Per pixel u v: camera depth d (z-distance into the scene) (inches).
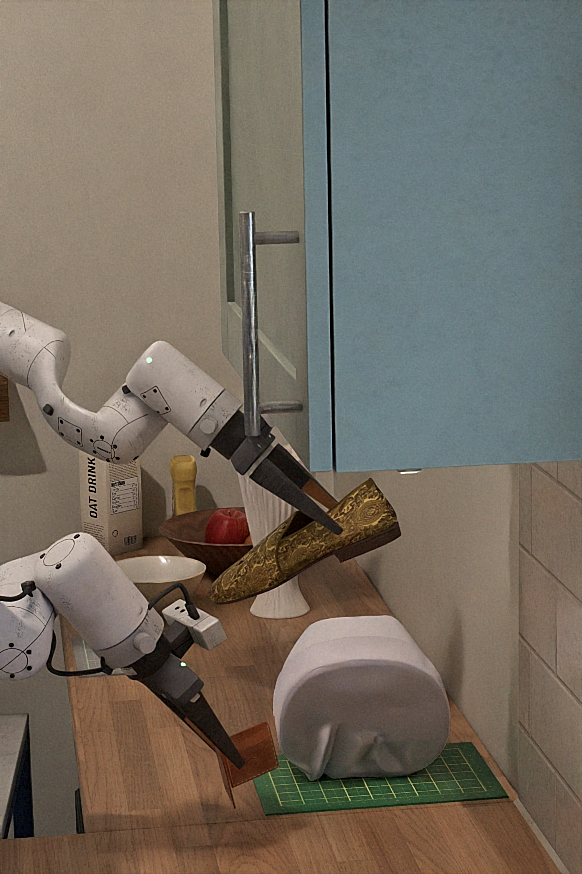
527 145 59.59
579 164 59.91
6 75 130.14
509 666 91.00
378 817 87.60
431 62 58.74
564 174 59.91
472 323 60.36
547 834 84.33
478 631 96.81
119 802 89.92
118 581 81.76
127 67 131.11
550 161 59.77
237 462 96.72
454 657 102.43
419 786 90.80
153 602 83.01
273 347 68.92
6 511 135.46
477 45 58.83
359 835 85.69
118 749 96.55
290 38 60.10
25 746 114.84
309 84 58.43
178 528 129.58
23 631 79.63
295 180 60.48
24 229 132.13
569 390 61.17
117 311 133.98
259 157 70.98
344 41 58.27
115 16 130.40
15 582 82.03
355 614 117.86
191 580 116.72
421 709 90.30
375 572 123.77
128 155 132.17
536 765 85.60
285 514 115.92
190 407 97.64
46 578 80.87
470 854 83.50
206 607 119.93
